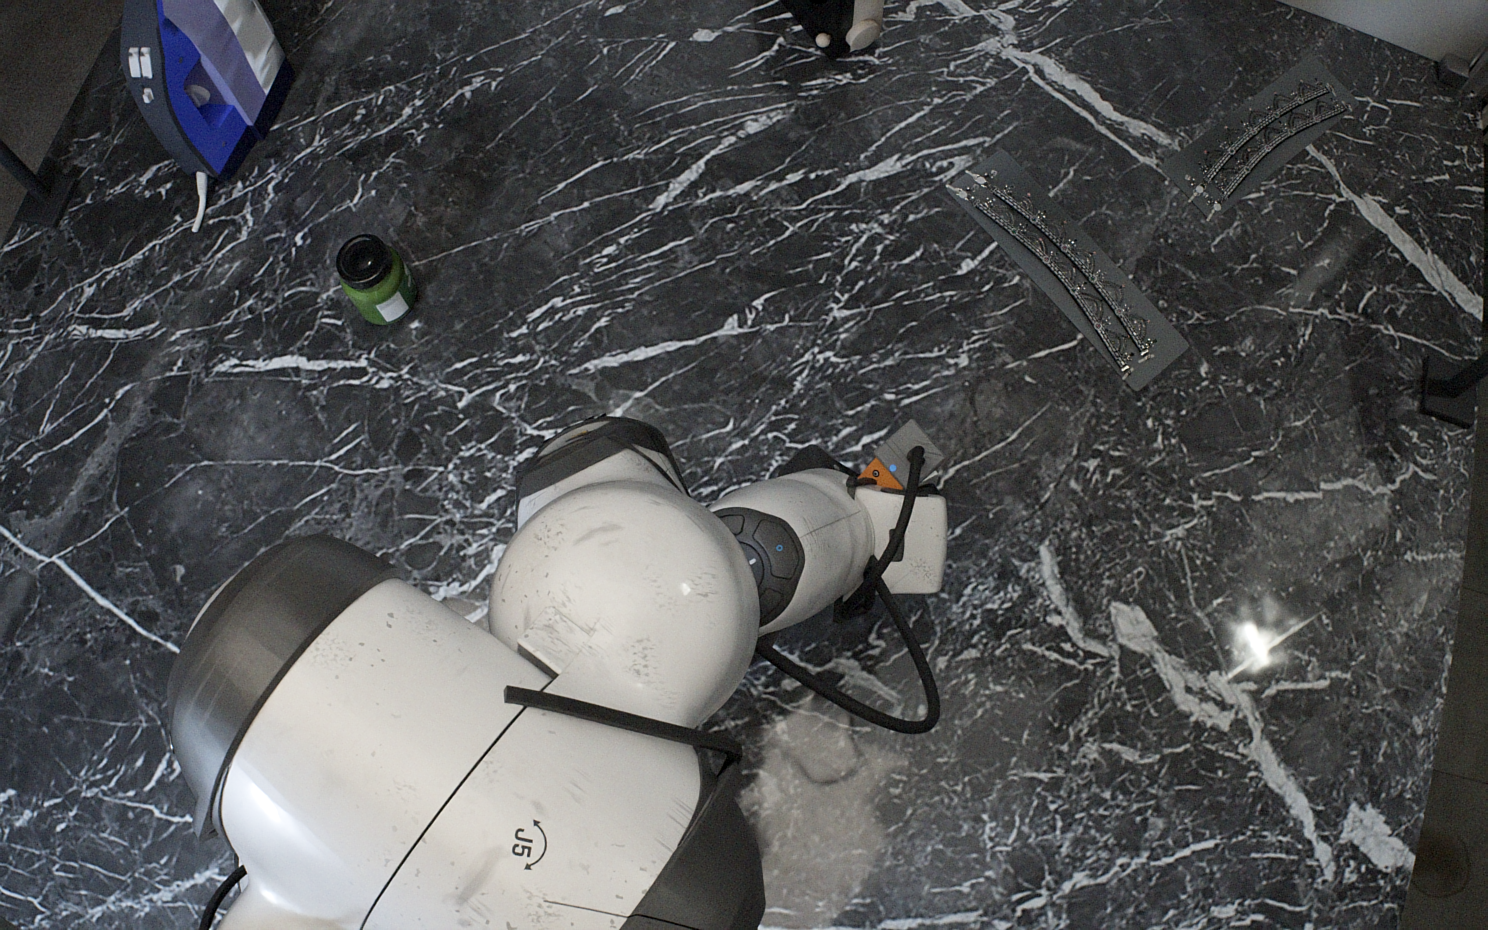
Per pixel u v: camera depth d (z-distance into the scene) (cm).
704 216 115.8
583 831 36.4
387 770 35.5
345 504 108.6
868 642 105.0
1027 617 105.4
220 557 107.4
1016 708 103.3
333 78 121.1
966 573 106.5
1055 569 106.5
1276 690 103.2
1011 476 108.7
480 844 35.3
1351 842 99.3
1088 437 109.6
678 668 43.4
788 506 71.0
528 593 43.4
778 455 109.4
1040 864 99.7
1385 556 106.3
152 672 104.5
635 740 40.3
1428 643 104.0
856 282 113.8
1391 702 102.6
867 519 80.9
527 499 59.9
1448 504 107.6
